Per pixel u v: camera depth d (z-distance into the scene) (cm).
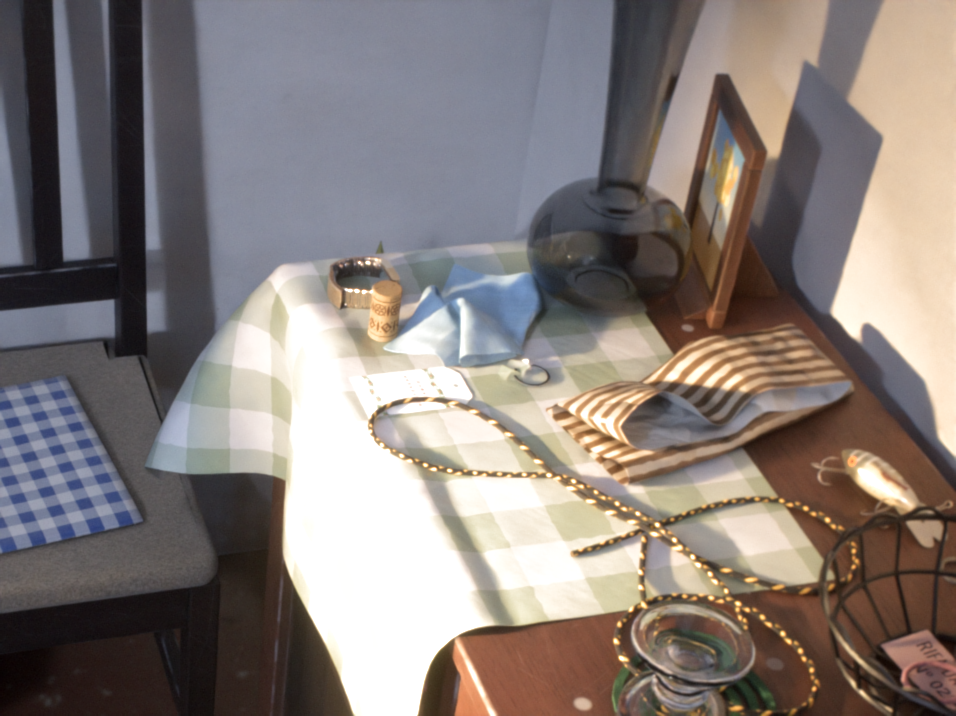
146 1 195.3
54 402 197.6
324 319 152.4
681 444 139.4
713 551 132.5
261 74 204.2
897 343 148.8
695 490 137.8
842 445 142.8
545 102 211.7
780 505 136.8
